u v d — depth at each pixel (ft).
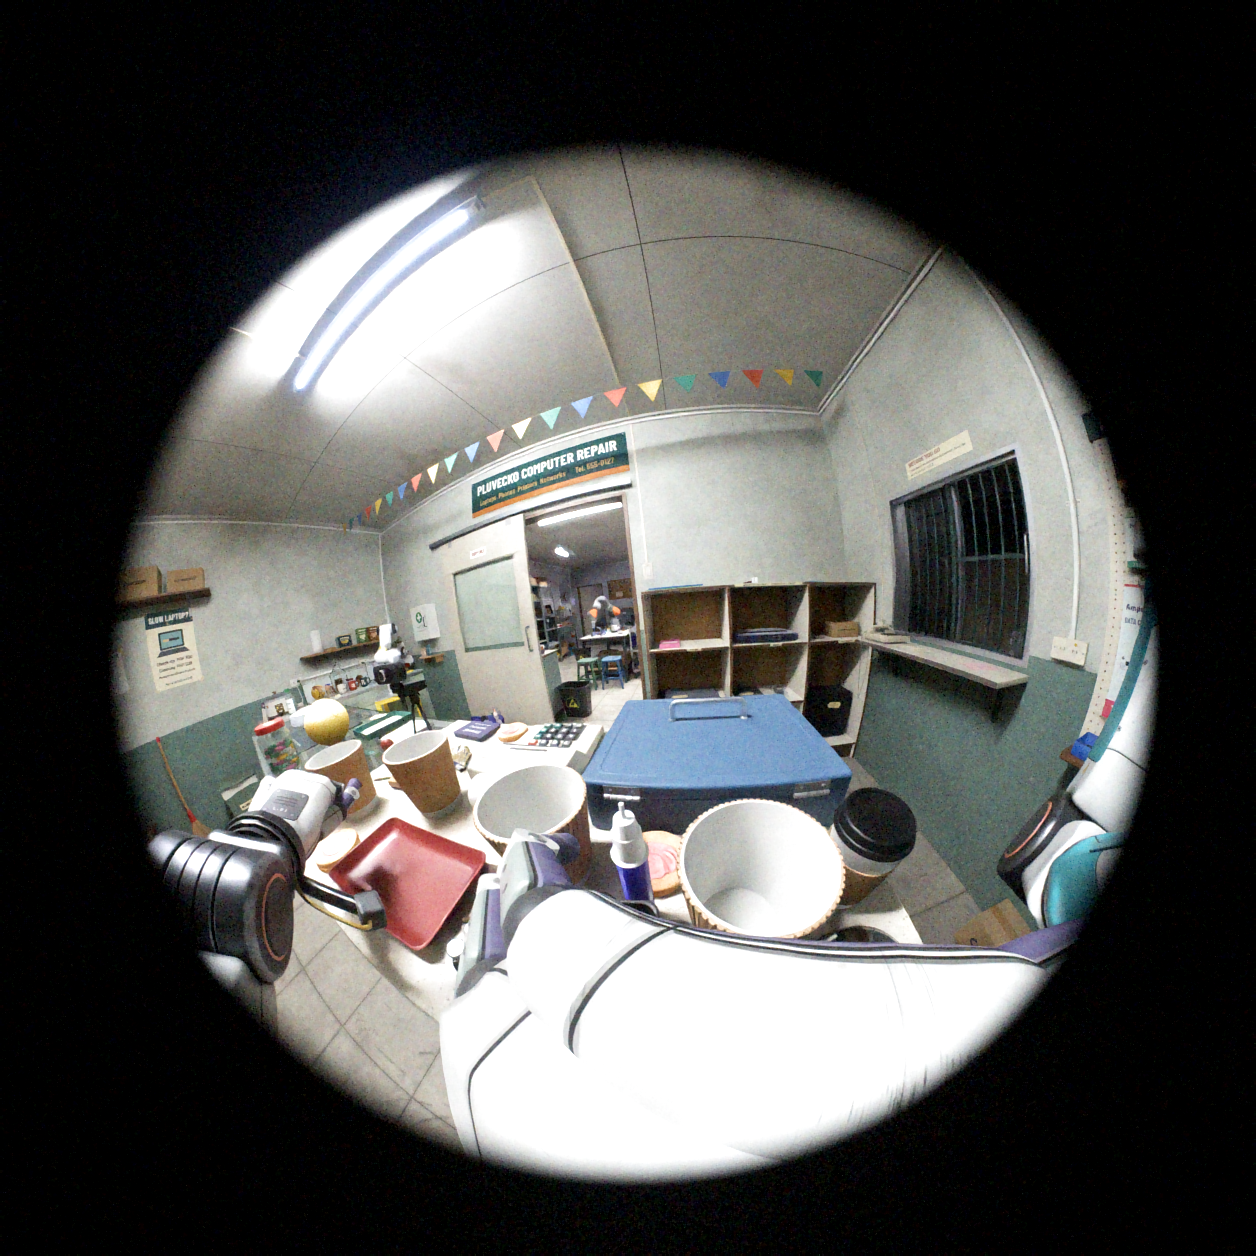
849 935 0.262
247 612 2.441
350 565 5.773
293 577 3.773
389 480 4.401
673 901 0.559
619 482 4.997
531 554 17.129
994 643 3.030
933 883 1.399
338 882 0.378
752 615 5.338
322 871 0.410
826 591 4.837
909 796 2.678
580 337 2.243
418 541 6.576
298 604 4.053
